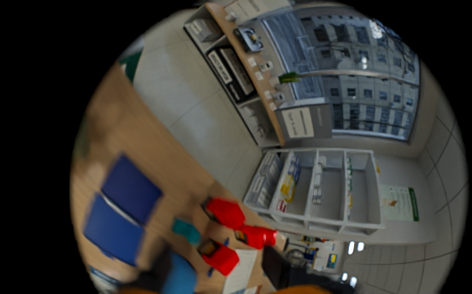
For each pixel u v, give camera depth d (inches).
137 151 4.53
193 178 9.04
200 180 9.69
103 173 2.31
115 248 2.40
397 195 38.40
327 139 65.52
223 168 47.20
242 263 15.13
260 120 60.92
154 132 5.38
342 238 42.64
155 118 5.11
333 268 233.33
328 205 53.23
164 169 6.66
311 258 123.71
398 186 39.85
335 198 53.55
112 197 2.93
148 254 5.10
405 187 37.25
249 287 17.50
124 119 2.93
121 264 2.70
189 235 6.53
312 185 45.86
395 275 39.31
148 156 5.37
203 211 10.15
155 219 6.09
